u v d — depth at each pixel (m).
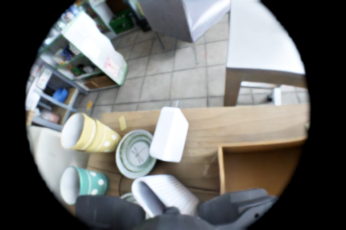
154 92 1.476
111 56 1.549
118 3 2.142
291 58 0.205
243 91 1.105
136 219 0.101
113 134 0.275
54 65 1.428
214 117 0.244
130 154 0.263
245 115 0.225
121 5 2.181
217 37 1.500
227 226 0.055
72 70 1.586
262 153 0.186
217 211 0.087
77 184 0.235
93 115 1.701
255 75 0.245
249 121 0.218
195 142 0.237
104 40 1.435
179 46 1.668
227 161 0.200
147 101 1.456
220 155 0.139
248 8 0.304
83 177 0.202
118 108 1.577
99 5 1.986
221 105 1.126
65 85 1.841
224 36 1.467
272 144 0.129
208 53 1.438
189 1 1.172
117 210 0.077
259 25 0.265
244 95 1.087
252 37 0.258
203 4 1.092
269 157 0.179
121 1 2.106
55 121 1.538
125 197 0.215
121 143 0.267
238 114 0.230
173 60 1.591
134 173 0.235
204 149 0.226
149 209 0.119
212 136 0.231
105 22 2.160
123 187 0.248
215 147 0.221
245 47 0.253
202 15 1.073
